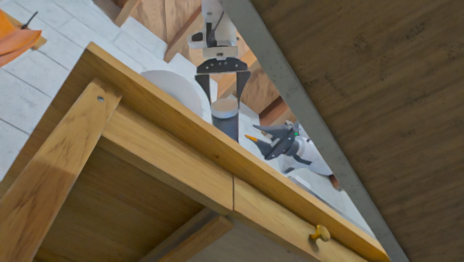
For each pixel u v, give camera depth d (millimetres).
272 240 543
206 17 839
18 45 1061
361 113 438
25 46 1086
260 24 339
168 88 546
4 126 951
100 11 1770
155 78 549
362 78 407
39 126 502
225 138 531
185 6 1965
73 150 345
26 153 535
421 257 643
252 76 2246
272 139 1025
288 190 587
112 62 445
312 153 966
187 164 488
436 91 418
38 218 276
